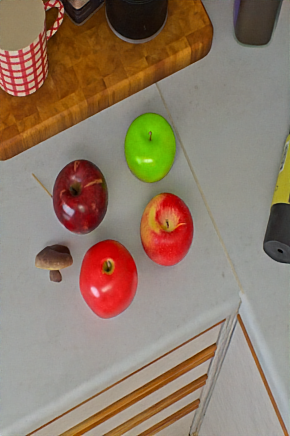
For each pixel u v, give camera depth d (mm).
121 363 975
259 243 1040
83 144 1085
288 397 967
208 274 1022
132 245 1033
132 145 1013
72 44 1102
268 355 986
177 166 1078
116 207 1052
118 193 1059
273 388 988
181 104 1114
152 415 1330
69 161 1074
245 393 1199
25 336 982
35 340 981
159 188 1064
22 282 1008
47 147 1081
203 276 1020
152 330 991
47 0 1128
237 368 1201
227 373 1274
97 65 1091
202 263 1027
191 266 1025
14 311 994
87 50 1099
